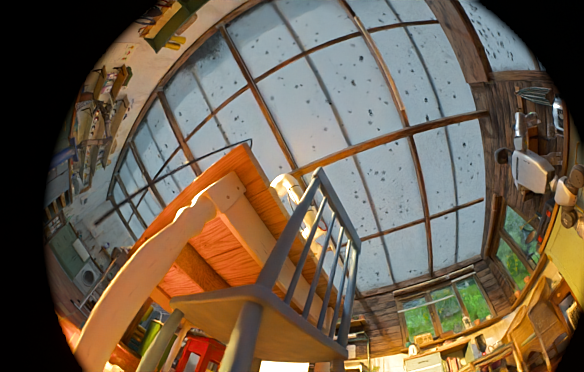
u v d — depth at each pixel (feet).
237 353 0.542
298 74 4.960
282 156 6.750
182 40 2.705
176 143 6.689
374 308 9.075
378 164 6.449
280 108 5.727
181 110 5.769
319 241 8.720
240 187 1.467
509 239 4.986
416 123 5.352
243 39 4.087
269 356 1.492
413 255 8.489
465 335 5.352
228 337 1.296
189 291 2.298
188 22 2.051
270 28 3.847
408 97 4.888
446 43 3.191
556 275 2.053
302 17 3.547
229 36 3.867
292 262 2.039
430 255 7.893
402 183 6.688
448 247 7.954
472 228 7.160
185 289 2.290
